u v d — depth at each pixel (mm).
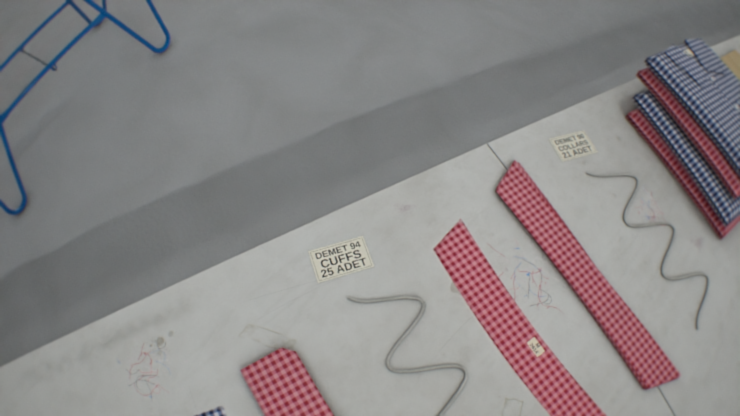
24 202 1553
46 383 612
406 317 719
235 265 738
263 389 642
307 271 743
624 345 706
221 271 732
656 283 772
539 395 671
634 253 798
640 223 829
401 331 708
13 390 594
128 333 670
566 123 928
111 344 658
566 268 766
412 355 692
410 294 737
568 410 661
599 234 811
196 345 673
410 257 767
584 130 924
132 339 666
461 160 863
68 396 609
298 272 741
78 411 601
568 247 785
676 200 862
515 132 905
